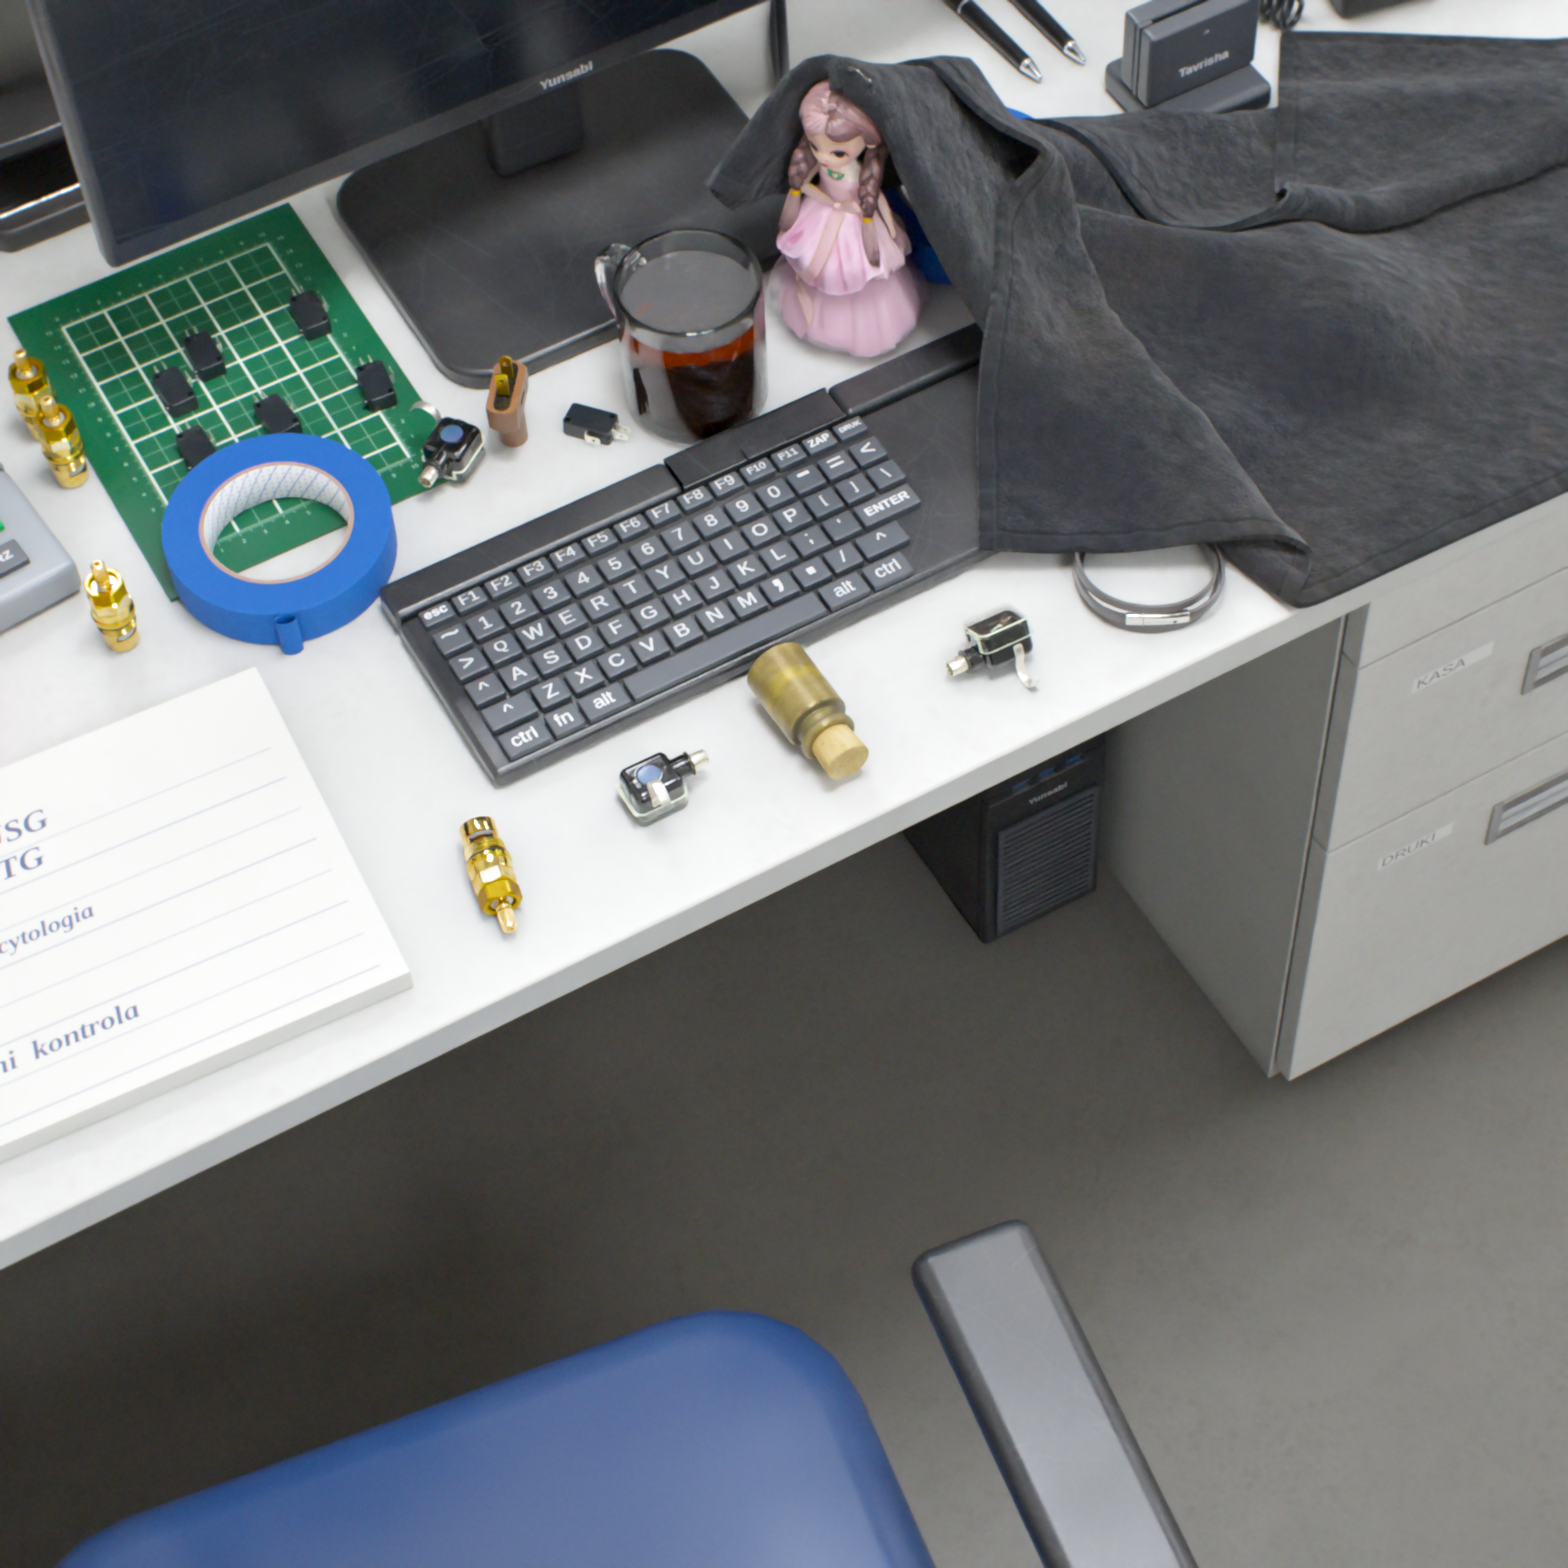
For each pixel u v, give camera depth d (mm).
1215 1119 2344
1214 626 1675
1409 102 1868
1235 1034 2383
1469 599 1937
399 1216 2329
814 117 1672
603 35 1758
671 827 1617
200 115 1658
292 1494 1701
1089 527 1692
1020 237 1720
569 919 1588
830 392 1760
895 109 1671
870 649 1676
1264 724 2089
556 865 1607
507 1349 2264
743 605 1673
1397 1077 2357
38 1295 2306
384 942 1569
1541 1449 2185
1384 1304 2253
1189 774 2243
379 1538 1683
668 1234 2311
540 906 1593
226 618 1684
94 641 1704
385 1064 1555
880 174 1699
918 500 1709
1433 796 2109
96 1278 2312
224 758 1638
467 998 1564
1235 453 1724
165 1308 2295
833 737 1609
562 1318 2276
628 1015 2419
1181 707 2204
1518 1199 2295
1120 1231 2295
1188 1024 2392
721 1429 1709
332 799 1637
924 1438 2211
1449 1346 2232
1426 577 1891
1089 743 2290
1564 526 1930
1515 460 1725
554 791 1633
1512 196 1839
